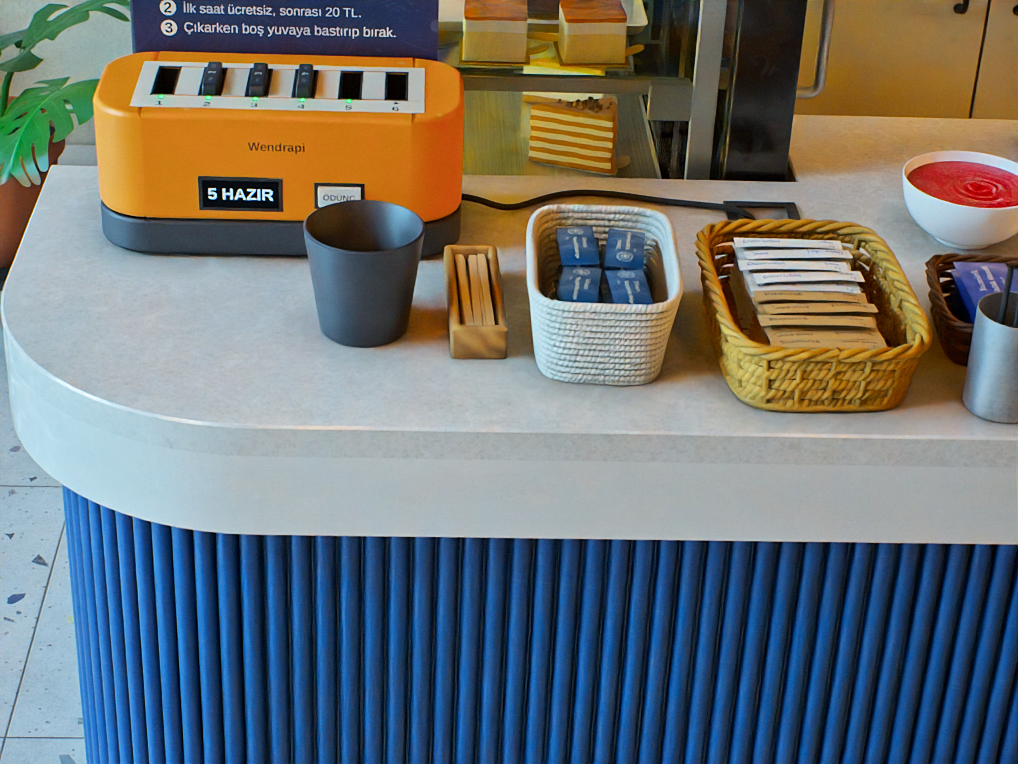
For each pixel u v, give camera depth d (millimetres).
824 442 1682
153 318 1803
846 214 2055
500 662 1846
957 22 3306
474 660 1840
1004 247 2004
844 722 1907
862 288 1878
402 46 1975
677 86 2112
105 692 1939
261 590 1797
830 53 3325
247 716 1867
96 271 1876
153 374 1718
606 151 2246
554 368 1729
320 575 1783
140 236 1893
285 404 1684
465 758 1899
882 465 1697
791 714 1886
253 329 1793
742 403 1718
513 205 2021
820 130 2243
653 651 1843
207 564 1780
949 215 1943
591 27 2106
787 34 2046
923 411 1719
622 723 1887
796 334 1708
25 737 2643
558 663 1846
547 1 2223
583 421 1681
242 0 1944
